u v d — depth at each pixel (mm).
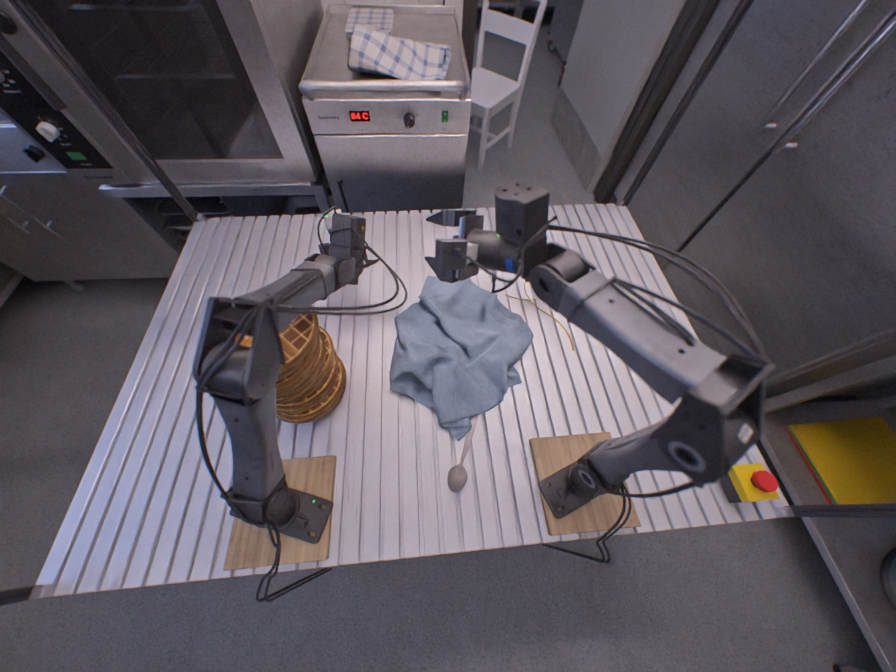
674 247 1610
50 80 839
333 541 629
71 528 628
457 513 670
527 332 870
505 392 779
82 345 1606
